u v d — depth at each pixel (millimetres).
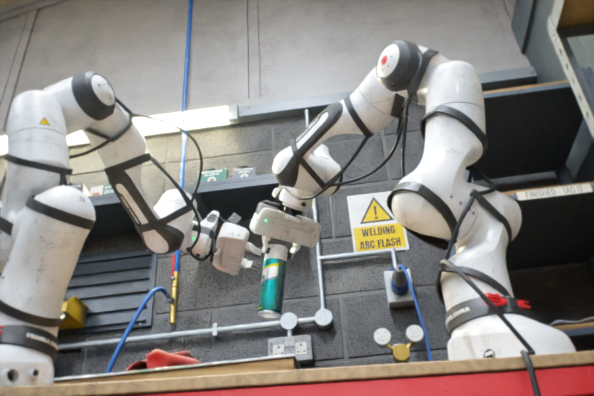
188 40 2829
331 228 2267
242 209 2273
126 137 1374
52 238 985
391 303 2022
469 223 1042
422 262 2141
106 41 3043
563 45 1467
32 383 886
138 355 2092
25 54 3074
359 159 2425
